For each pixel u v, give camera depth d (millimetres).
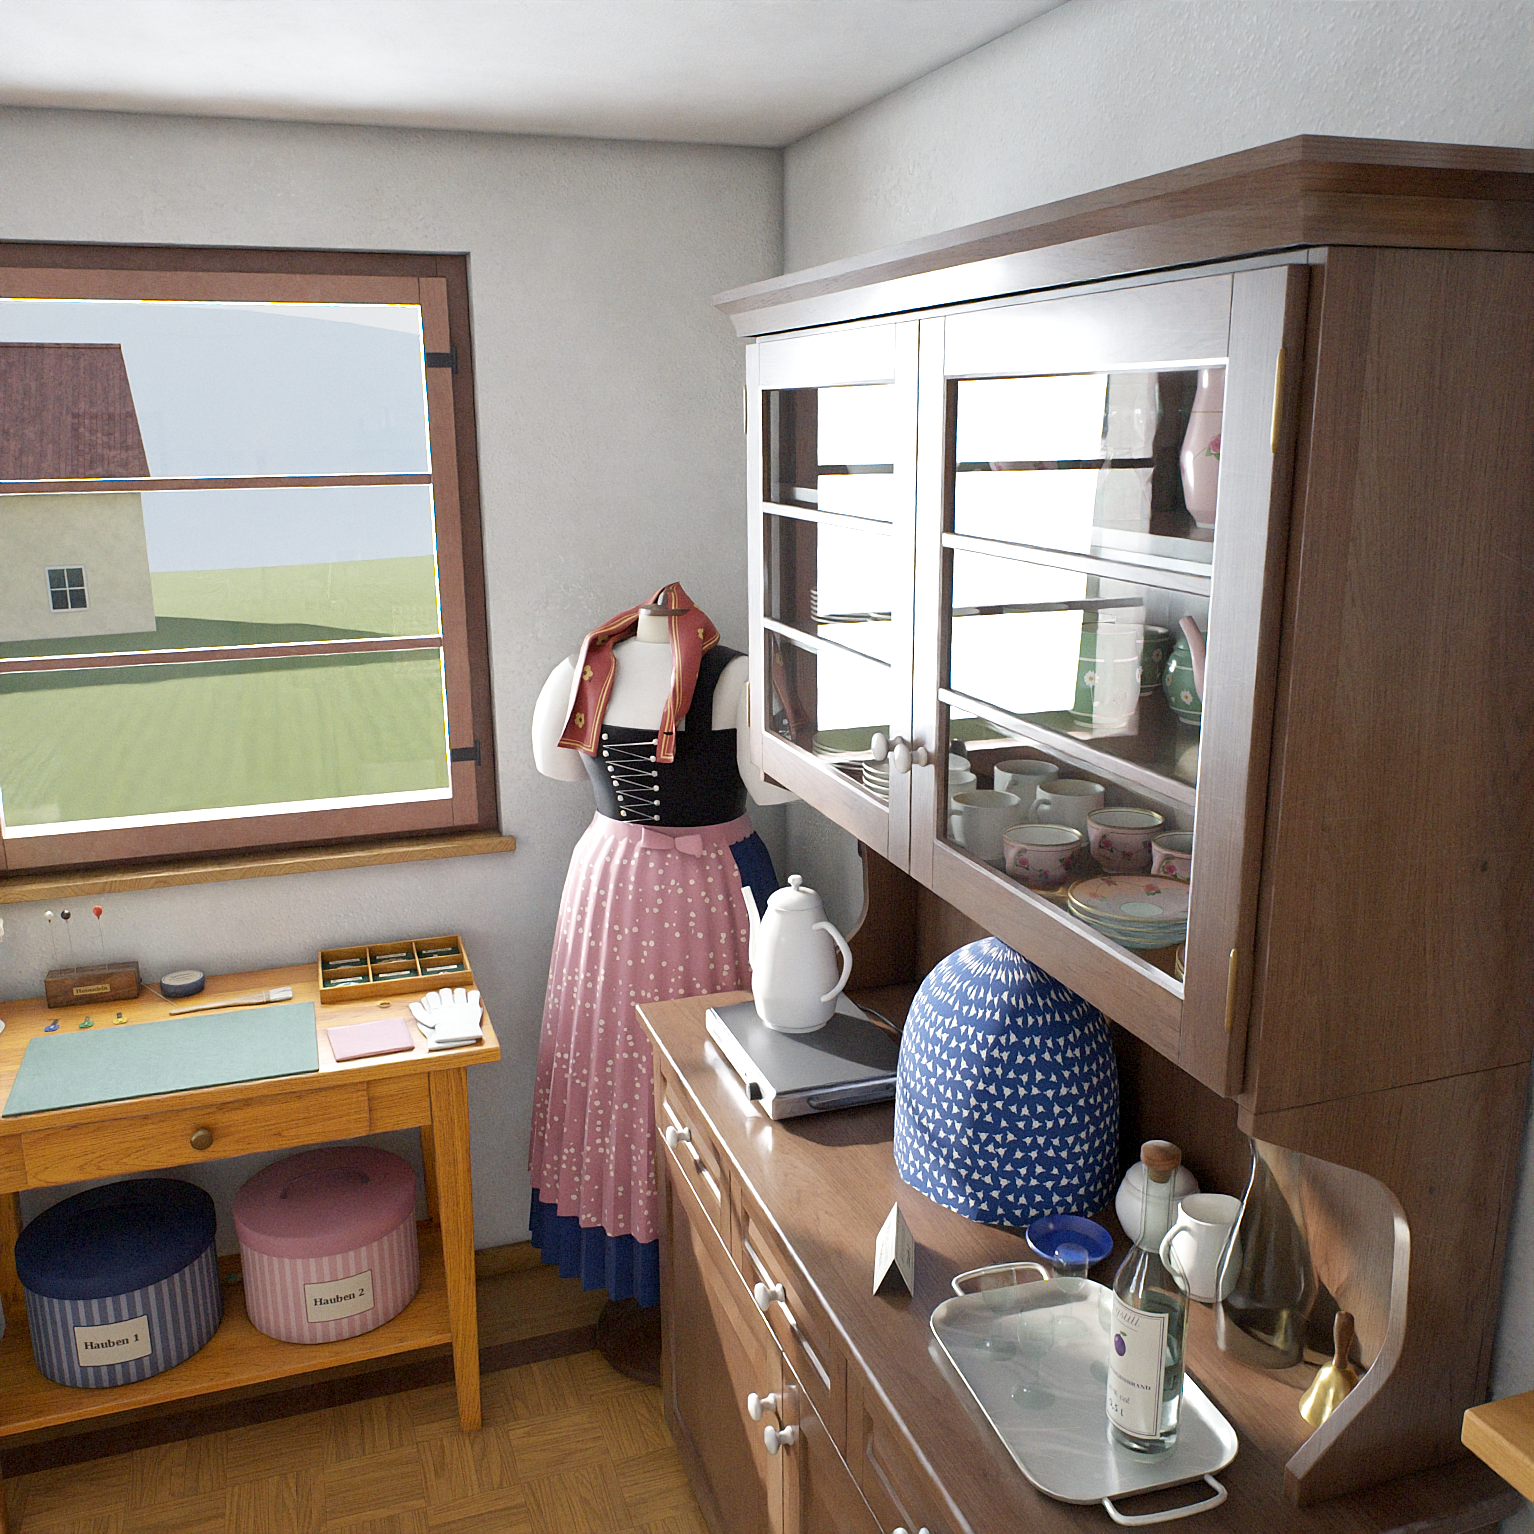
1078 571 1242
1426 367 993
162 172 2362
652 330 2685
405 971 2670
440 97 2229
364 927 2769
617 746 2421
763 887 2507
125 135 2333
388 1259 2524
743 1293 1886
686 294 2690
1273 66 1403
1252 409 1001
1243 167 936
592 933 2490
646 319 2676
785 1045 2019
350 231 2476
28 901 2530
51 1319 2353
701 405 2748
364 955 2741
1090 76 1703
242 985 2624
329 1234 2440
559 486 2695
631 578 2782
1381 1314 1370
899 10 1766
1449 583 1044
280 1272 2455
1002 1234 1635
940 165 2088
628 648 2479
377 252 2552
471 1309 2495
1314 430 975
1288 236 942
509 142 2526
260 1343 2491
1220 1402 1355
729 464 2794
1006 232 1235
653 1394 2650
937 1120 1683
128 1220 2487
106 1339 2356
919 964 2343
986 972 1686
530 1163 2720
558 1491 2413
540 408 2650
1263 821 1055
